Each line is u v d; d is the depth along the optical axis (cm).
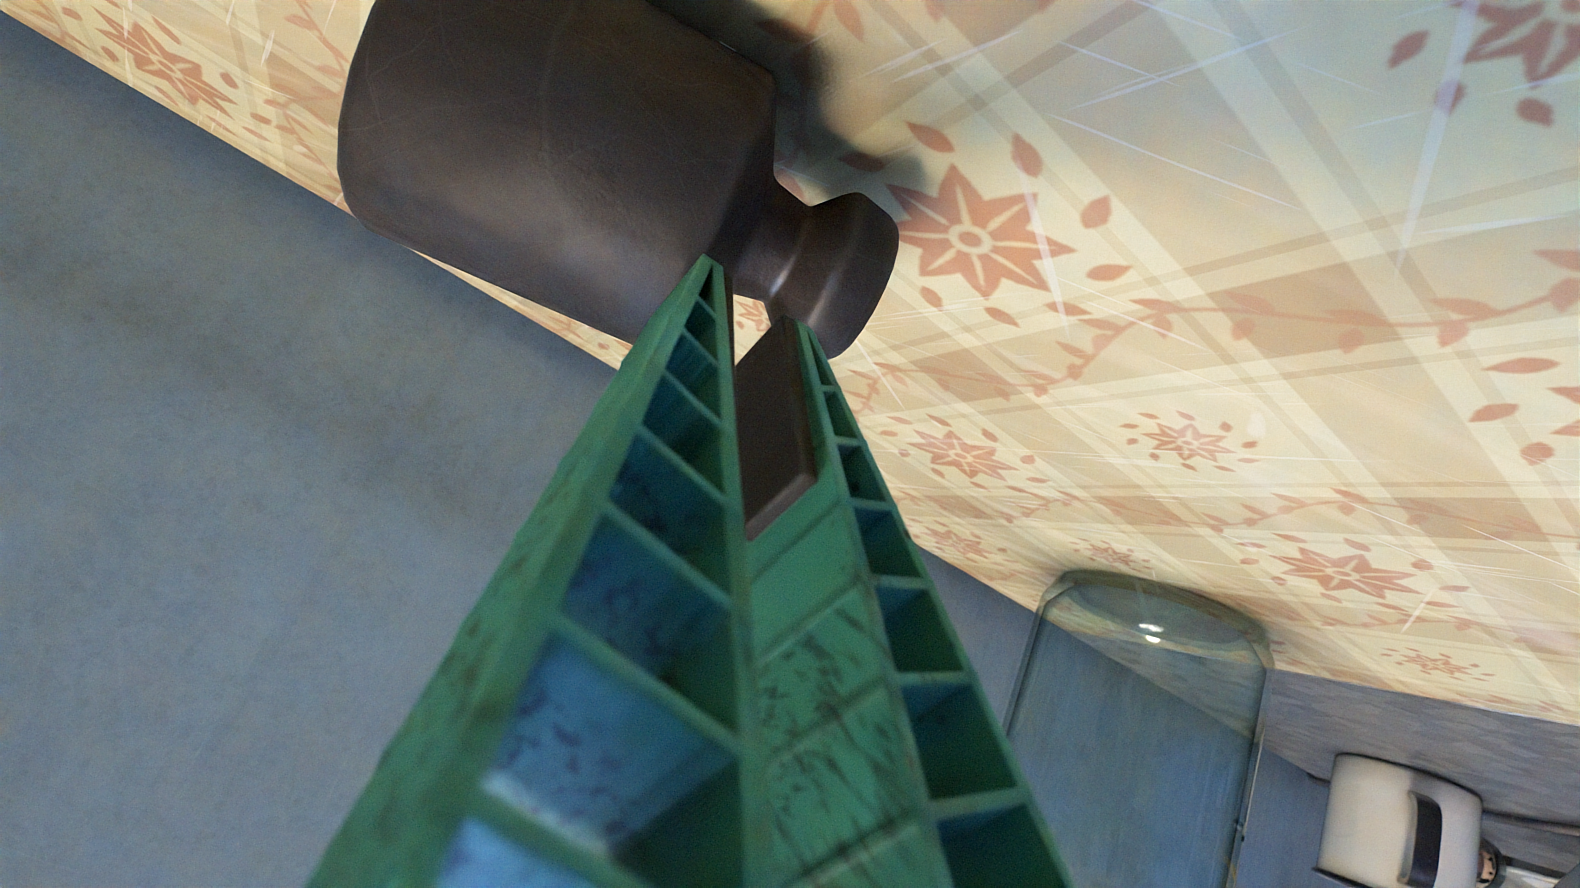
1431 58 8.8
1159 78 10.4
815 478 7.3
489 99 9.7
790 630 6.5
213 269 27.8
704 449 6.4
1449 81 8.9
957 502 32.2
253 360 28.3
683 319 7.3
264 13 17.6
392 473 30.5
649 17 10.9
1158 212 12.7
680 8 12.6
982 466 27.1
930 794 6.0
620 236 10.7
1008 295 16.7
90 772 24.9
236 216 28.3
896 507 7.7
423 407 31.3
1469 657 25.7
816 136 14.3
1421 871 41.5
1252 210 11.9
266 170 28.9
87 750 24.9
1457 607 22.4
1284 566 24.7
